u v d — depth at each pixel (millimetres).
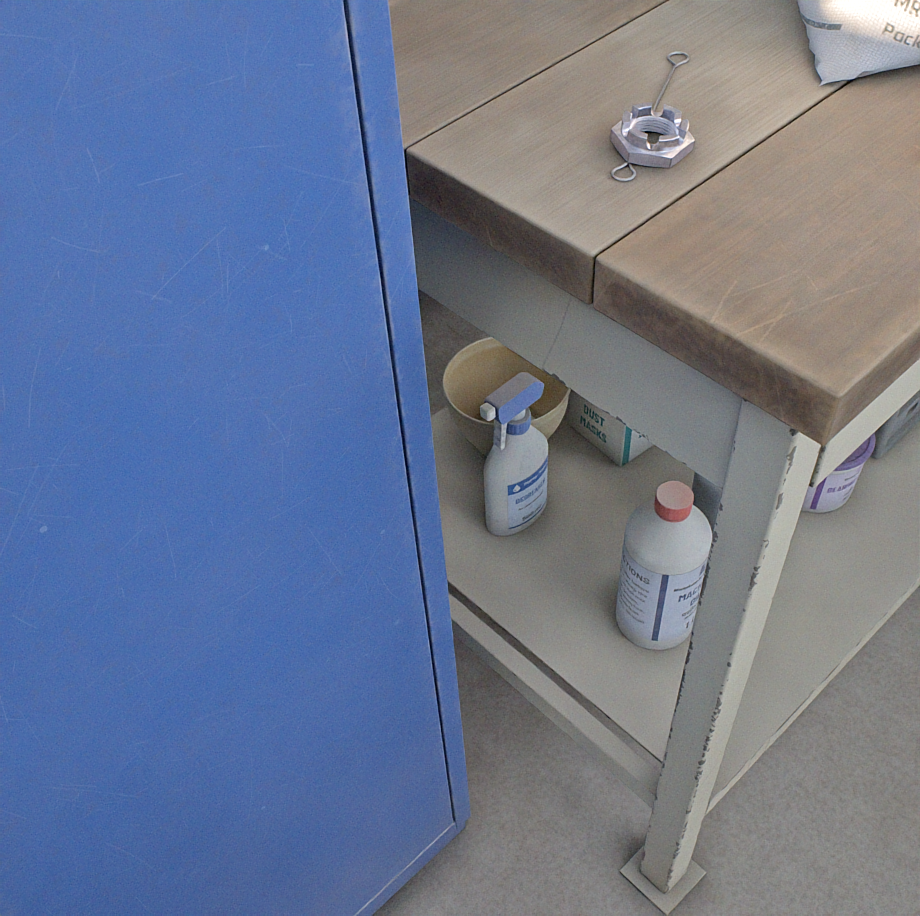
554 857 1252
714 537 738
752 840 1252
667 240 621
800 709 1160
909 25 699
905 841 1241
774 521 683
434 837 1199
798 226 622
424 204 718
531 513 1298
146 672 662
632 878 1226
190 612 660
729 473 685
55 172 436
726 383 592
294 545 699
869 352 552
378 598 814
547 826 1277
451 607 1254
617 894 1221
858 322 567
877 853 1234
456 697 1025
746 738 1122
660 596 1111
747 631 794
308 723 845
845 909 1196
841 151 668
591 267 624
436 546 834
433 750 1057
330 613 777
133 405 535
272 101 493
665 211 639
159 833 778
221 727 758
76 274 470
